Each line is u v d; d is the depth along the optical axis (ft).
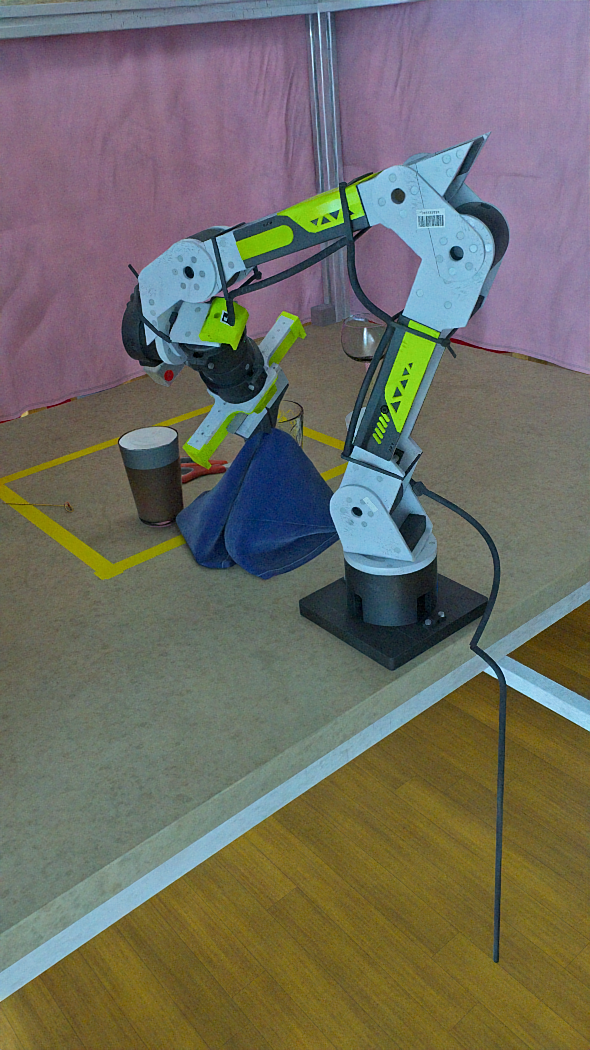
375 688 2.736
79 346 5.200
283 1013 4.864
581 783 6.101
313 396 4.978
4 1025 4.953
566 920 5.209
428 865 5.616
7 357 4.957
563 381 4.845
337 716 2.639
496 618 3.008
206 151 5.324
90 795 2.448
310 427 4.591
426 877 5.540
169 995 5.012
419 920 5.284
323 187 5.842
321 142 5.718
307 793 6.225
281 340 3.115
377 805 6.077
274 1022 4.826
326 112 5.571
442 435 4.358
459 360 5.289
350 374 5.242
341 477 4.046
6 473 4.405
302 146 5.743
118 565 3.523
